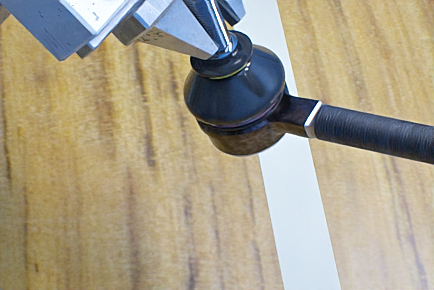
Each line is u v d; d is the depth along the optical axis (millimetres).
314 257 720
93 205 735
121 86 791
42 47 808
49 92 785
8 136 763
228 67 560
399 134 537
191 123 776
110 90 788
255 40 820
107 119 774
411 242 729
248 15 833
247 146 584
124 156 758
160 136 768
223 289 704
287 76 802
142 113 778
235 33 576
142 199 739
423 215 741
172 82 795
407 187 753
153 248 719
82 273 706
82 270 707
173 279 707
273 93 567
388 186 753
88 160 754
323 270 715
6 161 751
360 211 741
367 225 735
